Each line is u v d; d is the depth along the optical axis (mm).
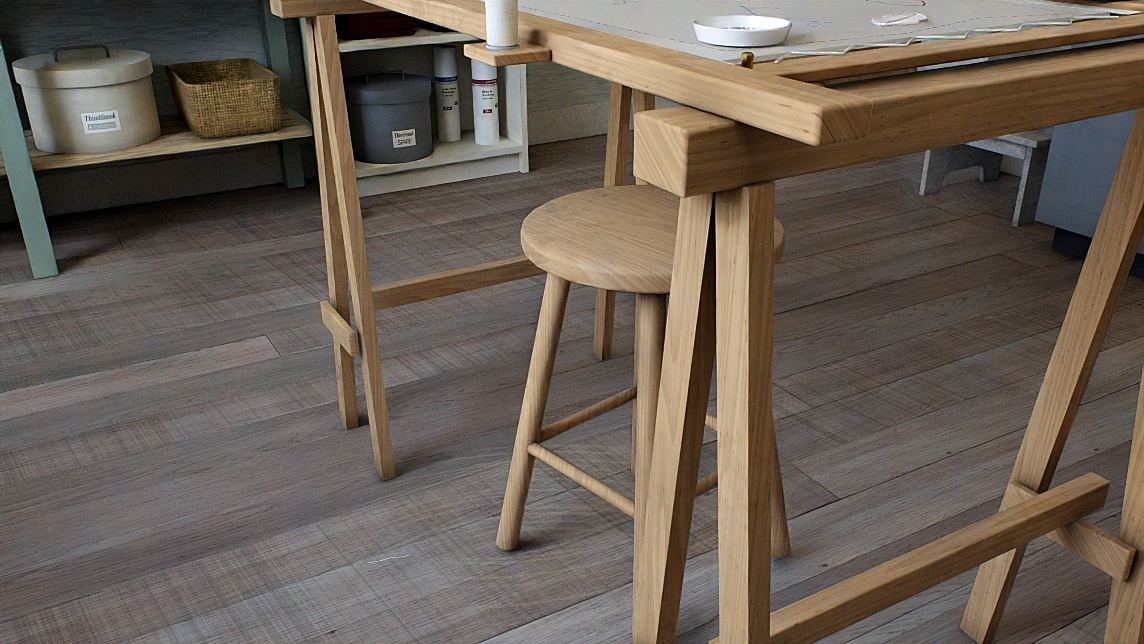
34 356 2067
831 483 1629
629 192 1350
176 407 1871
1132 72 825
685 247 730
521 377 1970
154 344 2116
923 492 1607
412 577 1421
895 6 992
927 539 1495
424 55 3246
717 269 702
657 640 909
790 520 1539
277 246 2655
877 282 2403
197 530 1525
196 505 1585
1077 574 1423
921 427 1789
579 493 1607
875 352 2062
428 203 2984
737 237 674
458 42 3289
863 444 1738
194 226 2800
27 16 2687
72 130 2463
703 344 754
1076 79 792
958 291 2351
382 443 1620
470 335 2148
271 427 1801
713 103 648
